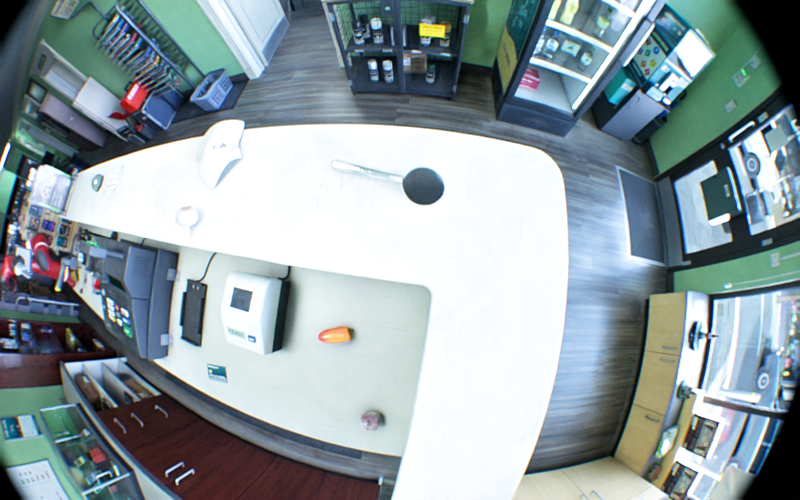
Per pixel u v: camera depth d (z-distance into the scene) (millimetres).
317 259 424
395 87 1685
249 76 1986
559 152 1552
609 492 587
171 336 647
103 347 1551
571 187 1494
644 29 387
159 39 1184
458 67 1337
